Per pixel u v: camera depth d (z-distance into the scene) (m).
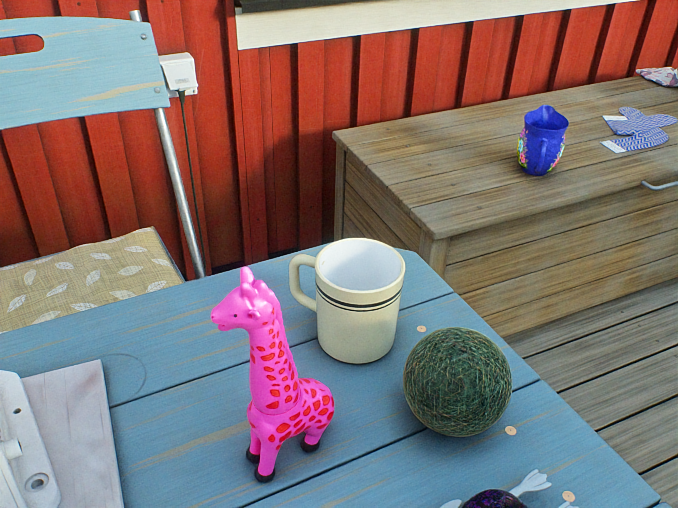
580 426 0.555
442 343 0.510
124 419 0.546
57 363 0.595
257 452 0.509
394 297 0.568
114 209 1.573
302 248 1.908
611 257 1.618
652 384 1.564
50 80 0.977
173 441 0.530
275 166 1.732
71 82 0.991
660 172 1.466
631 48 2.072
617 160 1.507
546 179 1.424
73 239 1.594
